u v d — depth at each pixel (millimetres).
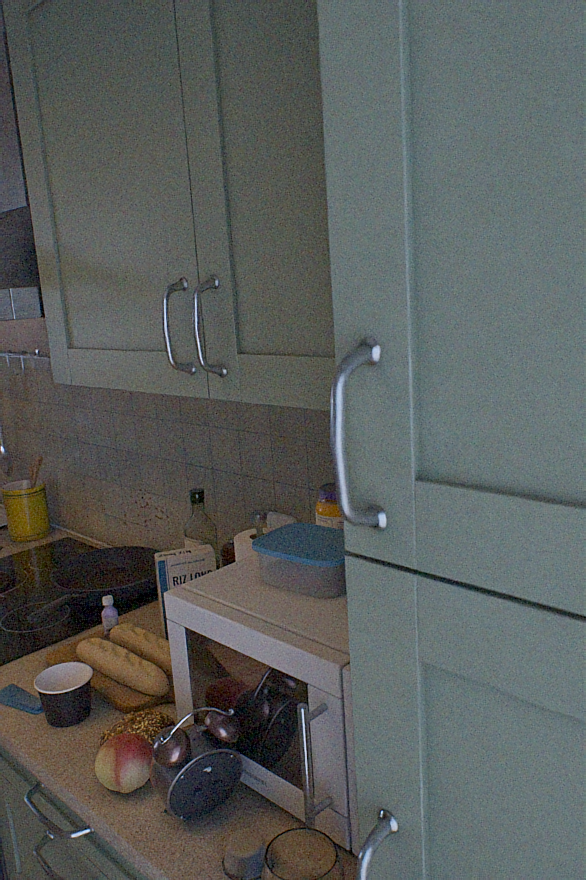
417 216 494
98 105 1174
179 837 969
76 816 1198
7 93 1519
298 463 1469
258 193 964
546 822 520
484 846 565
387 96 482
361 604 595
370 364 534
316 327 940
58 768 1128
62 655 1443
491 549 497
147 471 1869
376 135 494
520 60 425
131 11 1070
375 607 584
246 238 997
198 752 961
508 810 542
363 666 608
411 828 607
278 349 997
